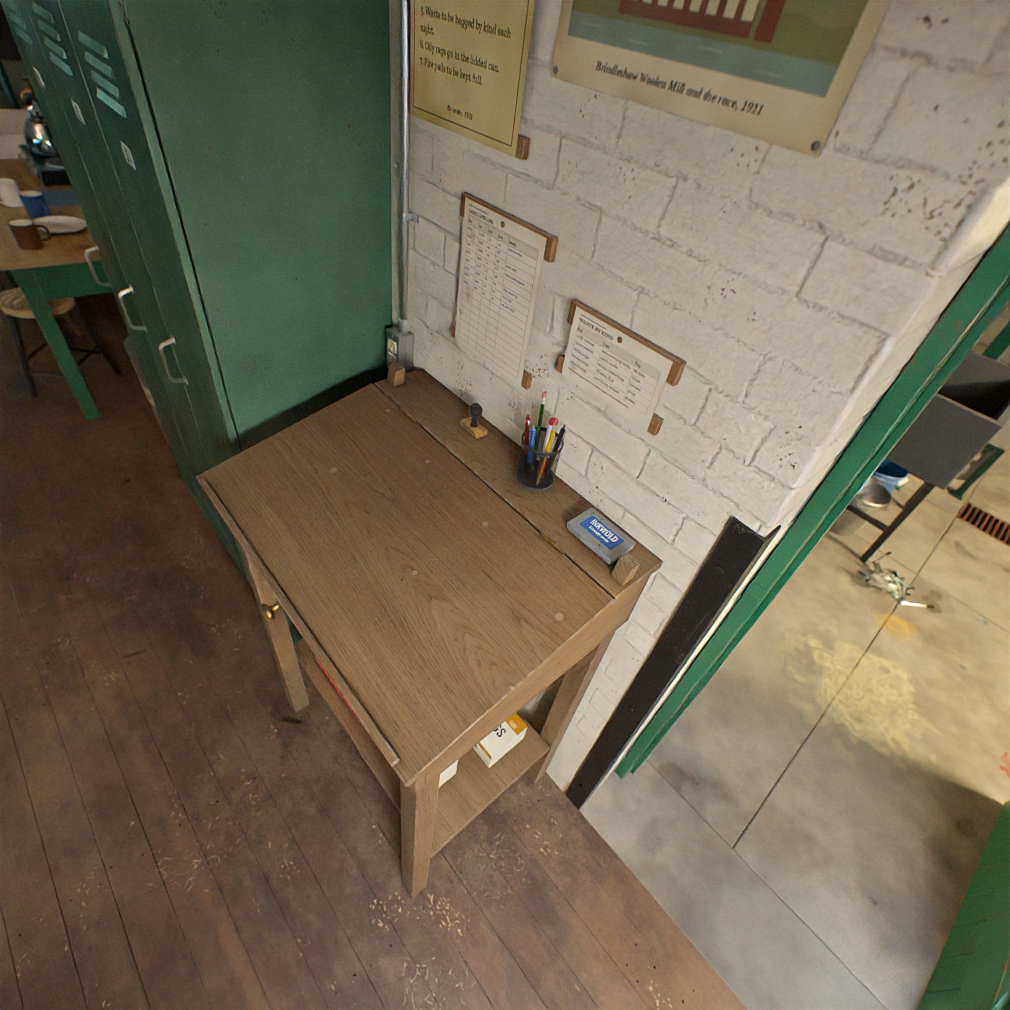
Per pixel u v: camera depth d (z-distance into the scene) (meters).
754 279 0.676
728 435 0.790
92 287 2.323
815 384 0.672
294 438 1.146
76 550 2.077
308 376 1.284
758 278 0.672
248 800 1.561
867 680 2.184
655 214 0.739
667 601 1.021
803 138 0.579
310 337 1.226
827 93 0.550
